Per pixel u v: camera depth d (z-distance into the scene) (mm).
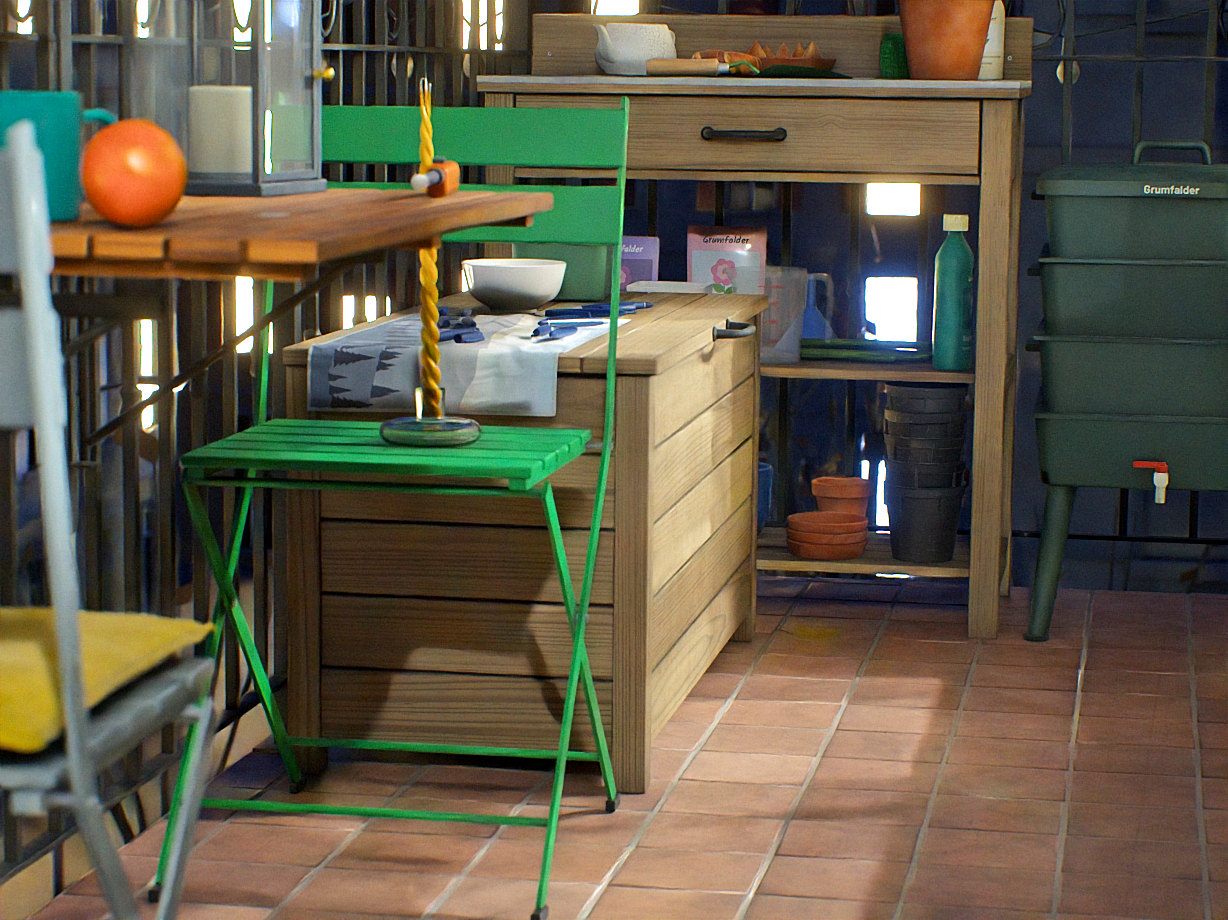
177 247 2005
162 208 2076
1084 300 4322
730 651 4296
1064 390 4344
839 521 4594
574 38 4790
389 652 3480
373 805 3378
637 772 3439
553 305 4092
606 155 3217
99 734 1723
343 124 3274
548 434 3153
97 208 2076
